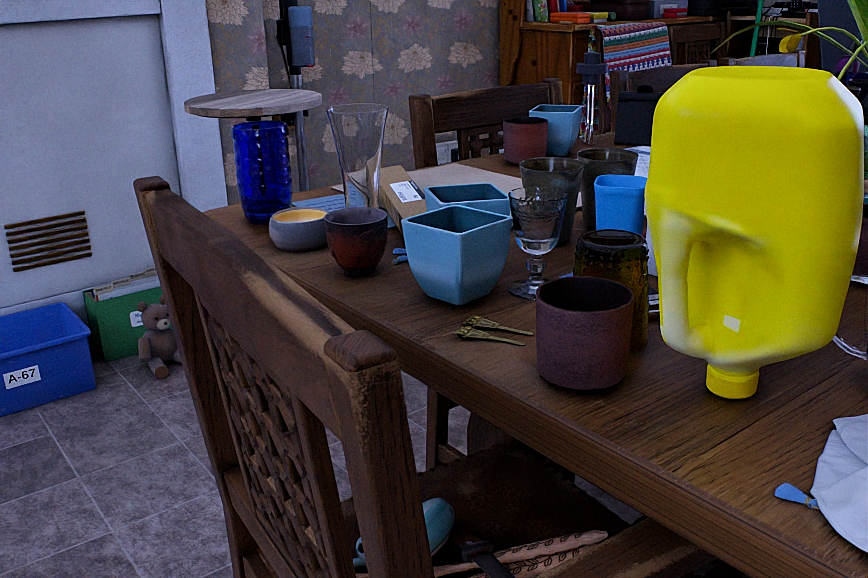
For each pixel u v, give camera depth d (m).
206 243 0.628
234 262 0.580
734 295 0.621
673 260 0.609
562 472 1.450
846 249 0.558
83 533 1.698
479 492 1.063
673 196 0.583
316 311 0.495
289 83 3.031
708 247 0.641
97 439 2.052
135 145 2.485
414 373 0.809
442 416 1.751
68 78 2.311
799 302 0.566
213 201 2.656
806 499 0.535
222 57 2.589
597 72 1.596
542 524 0.999
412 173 1.433
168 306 0.856
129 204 2.524
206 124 2.568
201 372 0.879
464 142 1.619
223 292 0.627
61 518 1.746
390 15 3.218
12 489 1.849
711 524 0.549
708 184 0.568
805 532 0.511
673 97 0.572
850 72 2.077
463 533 0.938
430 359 0.780
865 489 0.512
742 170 0.555
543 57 3.412
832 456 0.587
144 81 2.448
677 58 3.715
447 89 3.494
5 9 2.137
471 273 0.847
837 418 0.641
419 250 0.864
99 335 2.439
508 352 0.769
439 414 1.743
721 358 0.648
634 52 3.292
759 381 0.703
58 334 2.470
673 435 0.625
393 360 0.431
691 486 0.564
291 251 1.056
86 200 2.439
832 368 0.721
